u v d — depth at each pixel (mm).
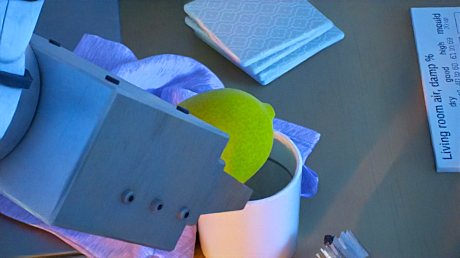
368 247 909
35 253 882
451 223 924
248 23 1056
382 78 1046
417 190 950
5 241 891
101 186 443
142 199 468
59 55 459
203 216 858
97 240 882
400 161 973
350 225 925
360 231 920
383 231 920
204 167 493
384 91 1034
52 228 886
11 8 405
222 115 574
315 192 928
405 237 915
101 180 442
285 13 1064
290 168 875
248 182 917
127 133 443
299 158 849
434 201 941
